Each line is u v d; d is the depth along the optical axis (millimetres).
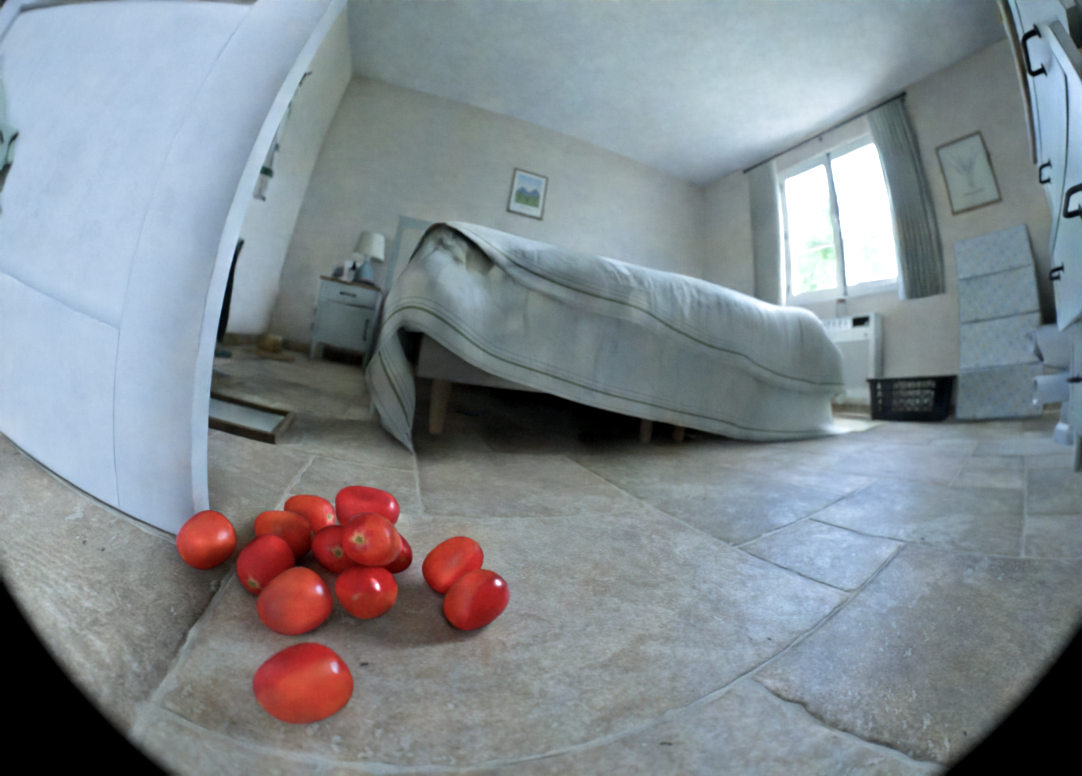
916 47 1572
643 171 4034
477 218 3207
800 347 1468
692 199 4263
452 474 678
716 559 388
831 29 1791
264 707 64
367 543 235
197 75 266
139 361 202
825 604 233
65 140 166
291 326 2451
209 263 253
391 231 2898
